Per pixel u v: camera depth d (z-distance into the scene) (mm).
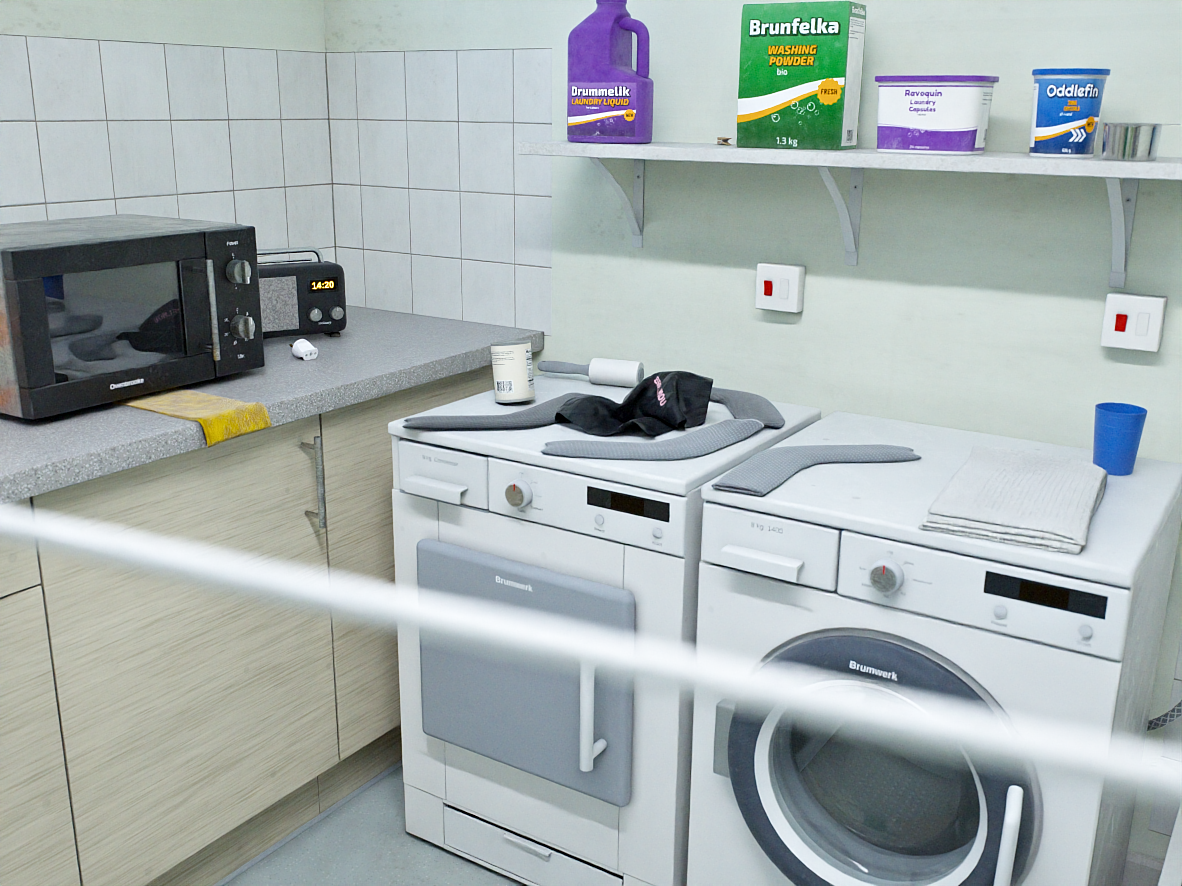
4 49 2086
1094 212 1905
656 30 2253
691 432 1982
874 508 1636
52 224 2033
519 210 2526
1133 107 1840
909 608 1594
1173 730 2027
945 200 2030
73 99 2212
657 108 2290
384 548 2287
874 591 1617
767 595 1716
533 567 1926
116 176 2314
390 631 2344
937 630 1584
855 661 1611
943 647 1585
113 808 1837
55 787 1741
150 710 1867
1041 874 1583
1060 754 190
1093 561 1453
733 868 1868
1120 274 1901
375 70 2653
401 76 2617
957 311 2063
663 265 2363
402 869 2202
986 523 1532
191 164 2458
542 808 2069
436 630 238
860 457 1848
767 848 1765
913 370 2131
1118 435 1770
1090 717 1497
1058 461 1750
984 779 1549
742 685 212
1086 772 188
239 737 2041
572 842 2048
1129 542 1518
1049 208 1941
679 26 2225
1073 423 2000
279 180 2666
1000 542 1511
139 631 1824
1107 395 1959
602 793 1938
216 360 2035
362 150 2729
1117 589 1439
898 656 1588
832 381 2222
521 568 1928
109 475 1733
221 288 2018
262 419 1896
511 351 2142
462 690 2062
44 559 1665
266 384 2058
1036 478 1711
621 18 2117
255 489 1980
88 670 1757
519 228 2537
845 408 2221
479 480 1966
